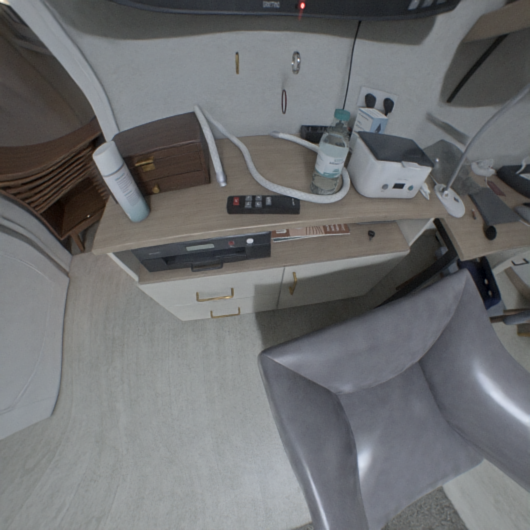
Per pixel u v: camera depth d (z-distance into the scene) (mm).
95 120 965
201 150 449
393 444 467
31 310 807
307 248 697
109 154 317
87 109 1909
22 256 785
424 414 513
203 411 939
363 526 271
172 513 651
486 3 393
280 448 856
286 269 700
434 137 713
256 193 526
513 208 680
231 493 702
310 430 353
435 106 565
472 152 755
